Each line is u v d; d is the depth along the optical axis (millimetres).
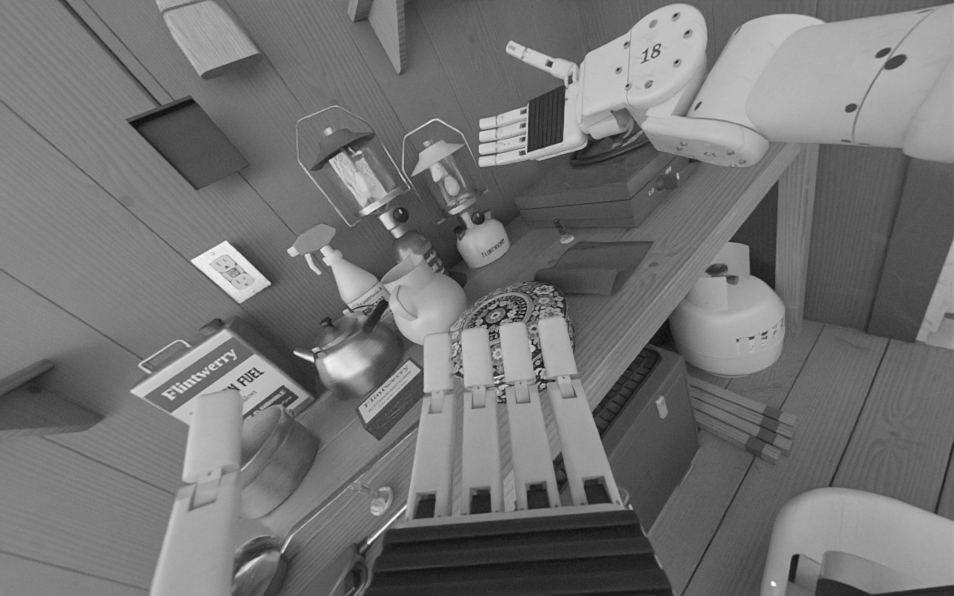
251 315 657
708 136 256
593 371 353
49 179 477
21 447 516
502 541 77
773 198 904
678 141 288
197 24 476
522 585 66
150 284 562
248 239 627
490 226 741
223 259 581
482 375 134
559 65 382
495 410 125
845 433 786
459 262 886
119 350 557
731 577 688
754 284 899
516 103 909
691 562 736
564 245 647
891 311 857
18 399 474
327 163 628
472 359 137
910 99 170
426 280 490
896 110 177
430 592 67
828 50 199
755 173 517
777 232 862
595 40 985
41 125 463
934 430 717
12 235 468
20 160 459
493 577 70
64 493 555
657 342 1247
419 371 466
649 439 686
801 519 467
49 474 540
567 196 628
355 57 665
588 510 84
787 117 222
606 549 70
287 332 700
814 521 460
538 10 887
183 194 562
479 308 451
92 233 512
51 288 500
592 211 603
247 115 588
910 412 760
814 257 923
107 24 478
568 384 129
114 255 530
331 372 529
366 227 748
